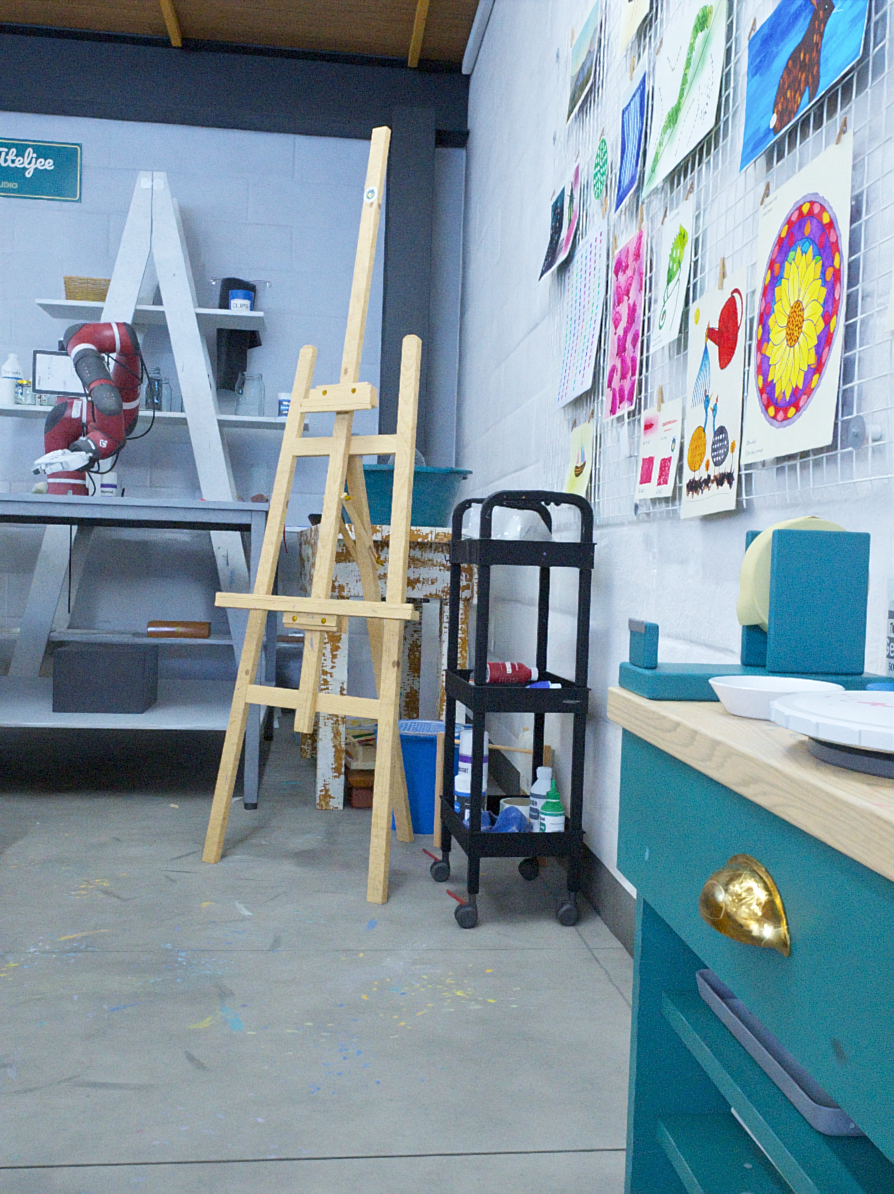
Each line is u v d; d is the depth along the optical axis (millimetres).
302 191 4946
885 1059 487
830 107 1316
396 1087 1505
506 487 3570
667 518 1896
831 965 540
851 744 543
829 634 866
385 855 2312
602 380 2373
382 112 4868
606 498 2220
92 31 4631
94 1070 1523
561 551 2169
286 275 4952
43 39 4691
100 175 4844
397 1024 1708
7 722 3053
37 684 3916
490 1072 1558
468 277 4744
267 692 2543
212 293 4918
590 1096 1498
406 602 3974
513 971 1947
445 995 1829
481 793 2164
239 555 4549
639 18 2028
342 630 2455
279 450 4980
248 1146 1342
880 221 1143
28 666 4468
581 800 2200
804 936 570
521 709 2168
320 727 3121
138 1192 1238
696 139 1686
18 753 3828
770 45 1437
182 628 4598
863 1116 504
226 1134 1368
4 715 3176
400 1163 1316
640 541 2041
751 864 637
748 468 1535
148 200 4453
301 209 4949
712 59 1657
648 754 848
